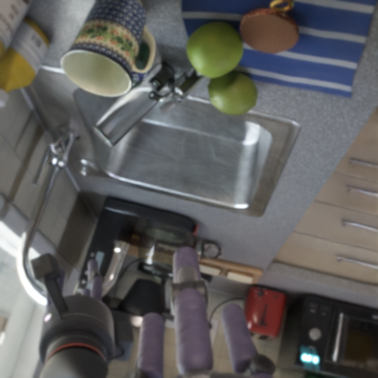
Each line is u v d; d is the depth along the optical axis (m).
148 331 0.253
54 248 1.269
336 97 0.657
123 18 0.538
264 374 0.220
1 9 0.531
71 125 0.954
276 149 0.836
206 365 0.166
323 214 1.784
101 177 1.192
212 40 0.545
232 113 0.649
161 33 0.625
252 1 0.530
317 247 1.734
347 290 1.637
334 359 1.656
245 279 1.719
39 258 0.474
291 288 1.812
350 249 1.734
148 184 1.164
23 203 0.990
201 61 0.559
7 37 0.548
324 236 1.751
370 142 1.908
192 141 1.200
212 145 1.197
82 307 0.498
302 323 1.746
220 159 1.185
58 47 0.712
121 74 0.583
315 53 0.584
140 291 1.261
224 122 1.131
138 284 1.281
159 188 1.163
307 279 1.648
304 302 1.795
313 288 1.727
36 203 0.916
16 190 0.943
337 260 1.717
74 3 0.608
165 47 0.651
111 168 1.160
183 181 1.167
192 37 0.561
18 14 0.559
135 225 1.376
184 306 0.191
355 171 1.856
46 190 0.928
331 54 0.578
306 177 0.912
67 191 1.248
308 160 0.847
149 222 1.311
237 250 1.503
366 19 0.508
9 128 0.853
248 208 1.135
